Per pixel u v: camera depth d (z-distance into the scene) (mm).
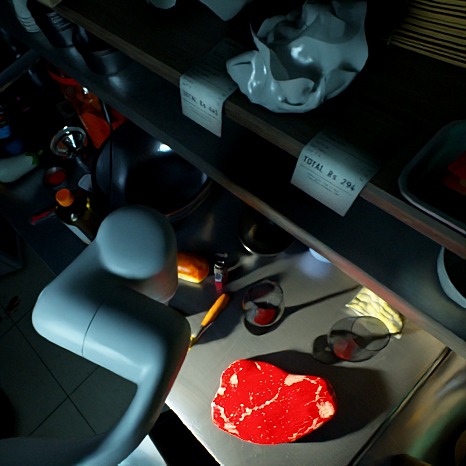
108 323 229
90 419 1534
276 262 750
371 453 642
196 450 1275
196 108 347
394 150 261
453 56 276
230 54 331
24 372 1675
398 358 638
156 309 244
